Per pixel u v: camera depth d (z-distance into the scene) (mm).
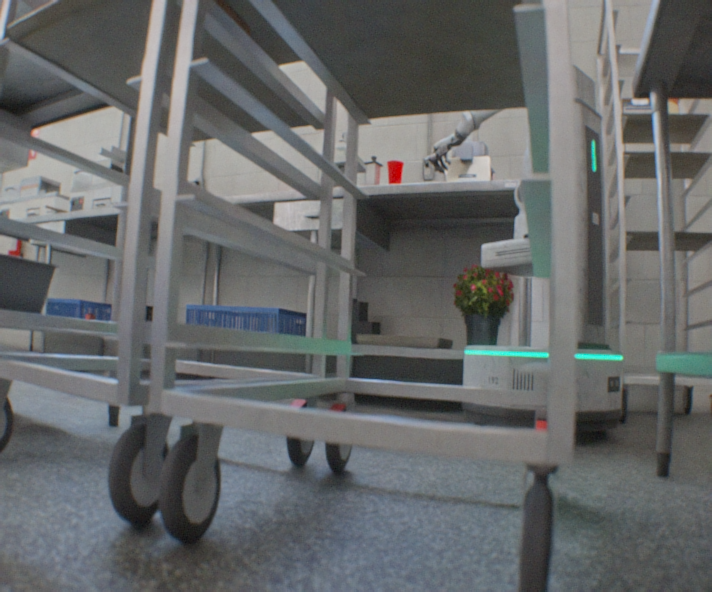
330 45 951
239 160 3814
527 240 1845
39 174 4759
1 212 4041
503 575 630
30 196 3902
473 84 1056
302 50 964
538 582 462
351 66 1024
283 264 1160
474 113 2325
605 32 2931
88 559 563
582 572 626
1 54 895
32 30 867
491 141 3148
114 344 1452
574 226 481
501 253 1938
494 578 622
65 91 1619
